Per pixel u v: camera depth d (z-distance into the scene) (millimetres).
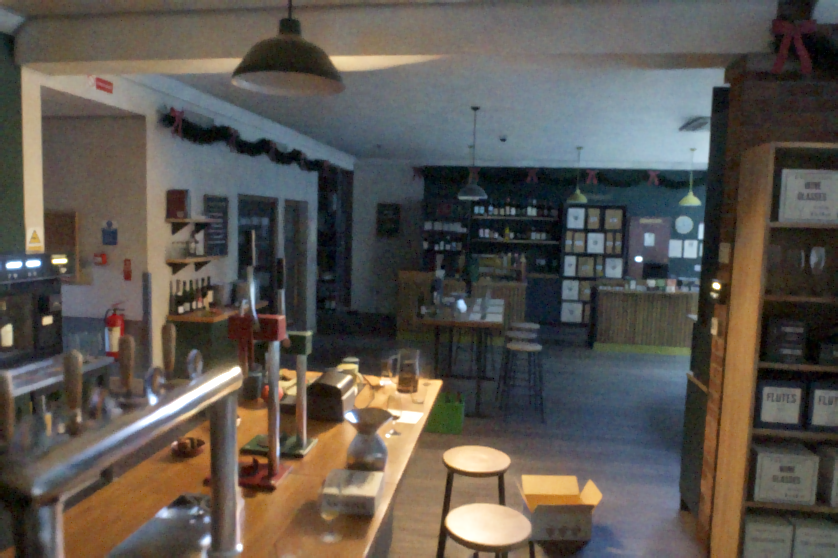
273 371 1902
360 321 10704
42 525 872
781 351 2803
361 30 3264
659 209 10671
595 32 3084
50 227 5150
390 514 3242
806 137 3030
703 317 3514
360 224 11517
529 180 10773
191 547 1478
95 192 5074
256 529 1627
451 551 3291
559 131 7433
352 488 1757
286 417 2555
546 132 7546
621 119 6468
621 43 3069
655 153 9309
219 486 1472
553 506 3351
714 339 3331
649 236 10276
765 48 2969
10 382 953
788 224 2736
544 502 3668
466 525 2225
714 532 3205
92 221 5102
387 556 3223
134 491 1825
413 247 11400
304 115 6802
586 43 3095
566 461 4600
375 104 6044
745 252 2958
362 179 11436
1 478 853
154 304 5176
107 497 1780
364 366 7422
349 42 3280
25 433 891
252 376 2716
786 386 2813
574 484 3717
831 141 3014
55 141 5091
